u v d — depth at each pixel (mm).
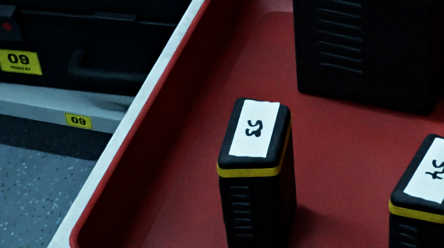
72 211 468
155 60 1592
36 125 1808
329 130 485
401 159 469
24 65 1661
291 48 526
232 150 405
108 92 1666
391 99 486
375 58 475
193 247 443
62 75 1656
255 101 423
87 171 1723
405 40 463
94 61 1622
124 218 445
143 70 1610
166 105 473
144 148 457
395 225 391
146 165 460
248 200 414
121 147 442
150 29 1556
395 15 456
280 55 523
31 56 1645
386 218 446
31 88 1686
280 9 548
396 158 470
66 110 1645
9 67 1671
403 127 482
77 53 1606
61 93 1673
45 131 1796
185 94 489
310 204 455
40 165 1741
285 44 529
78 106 1649
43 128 1801
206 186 467
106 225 432
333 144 478
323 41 479
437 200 380
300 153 476
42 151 1763
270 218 420
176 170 474
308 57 488
